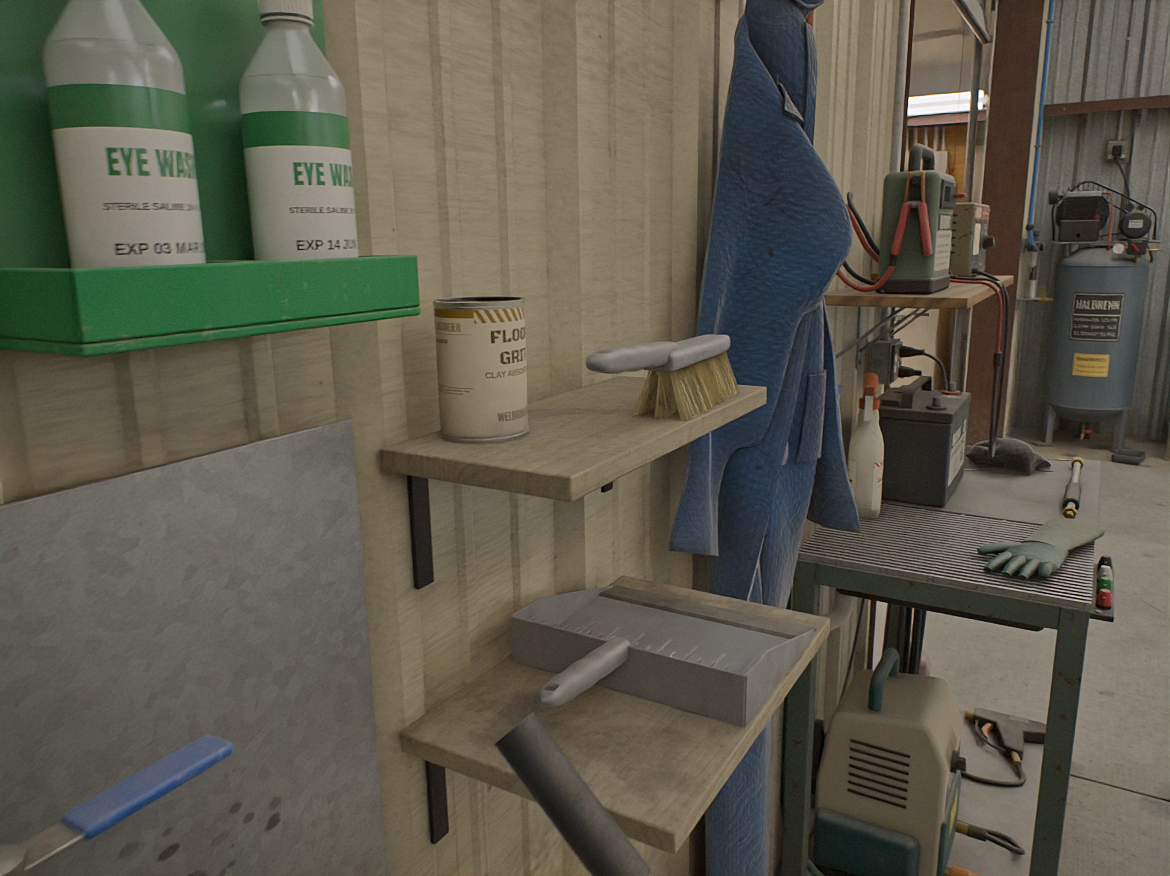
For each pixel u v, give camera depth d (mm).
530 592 939
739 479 1177
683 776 669
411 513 718
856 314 1964
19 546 451
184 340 434
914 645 1963
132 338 412
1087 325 5371
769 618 939
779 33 1105
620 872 433
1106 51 5589
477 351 672
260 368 600
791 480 1303
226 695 573
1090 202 5375
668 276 1154
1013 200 5322
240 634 578
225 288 451
